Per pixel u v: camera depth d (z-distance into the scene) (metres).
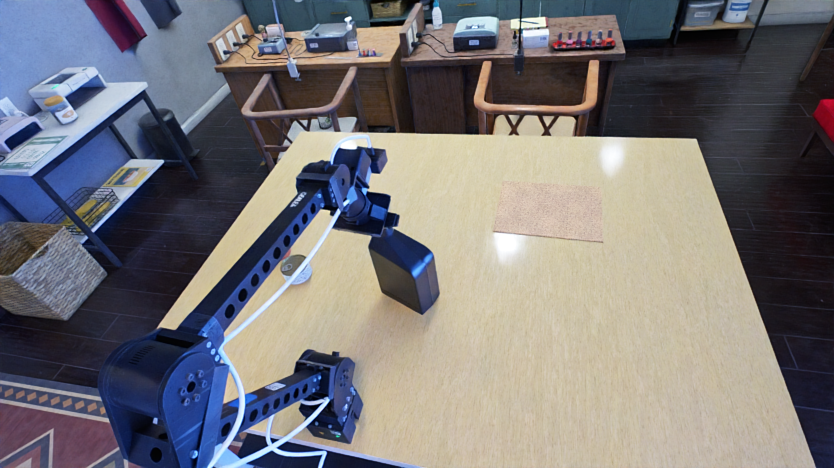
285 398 0.701
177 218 2.864
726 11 3.531
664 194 1.242
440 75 2.398
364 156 0.810
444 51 2.365
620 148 1.417
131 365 0.428
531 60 2.203
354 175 0.784
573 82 2.320
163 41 3.397
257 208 1.442
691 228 1.141
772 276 1.978
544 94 2.402
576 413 0.850
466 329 1.014
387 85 2.570
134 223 2.887
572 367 0.916
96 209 2.728
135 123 3.200
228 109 3.906
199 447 0.456
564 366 0.920
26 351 2.235
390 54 2.430
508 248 1.174
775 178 2.413
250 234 1.353
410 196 1.383
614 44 2.133
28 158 2.142
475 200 1.329
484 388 0.909
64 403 1.986
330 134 1.717
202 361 0.452
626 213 1.209
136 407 0.422
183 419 0.436
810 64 2.966
